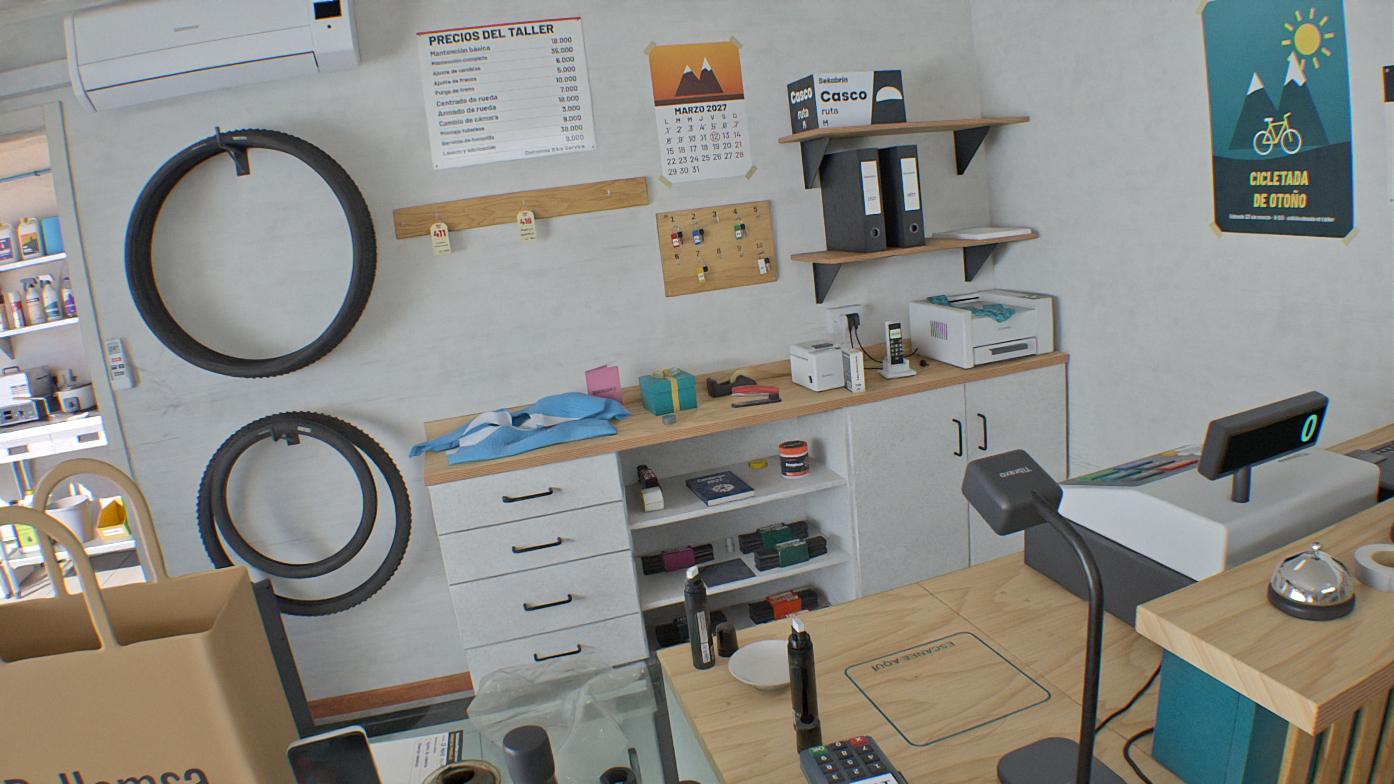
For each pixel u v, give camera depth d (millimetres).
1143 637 1001
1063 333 2713
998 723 888
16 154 3870
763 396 2607
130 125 2174
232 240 2320
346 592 2593
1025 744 843
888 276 2924
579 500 2322
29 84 2014
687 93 2620
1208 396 2138
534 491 2283
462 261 2523
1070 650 1005
